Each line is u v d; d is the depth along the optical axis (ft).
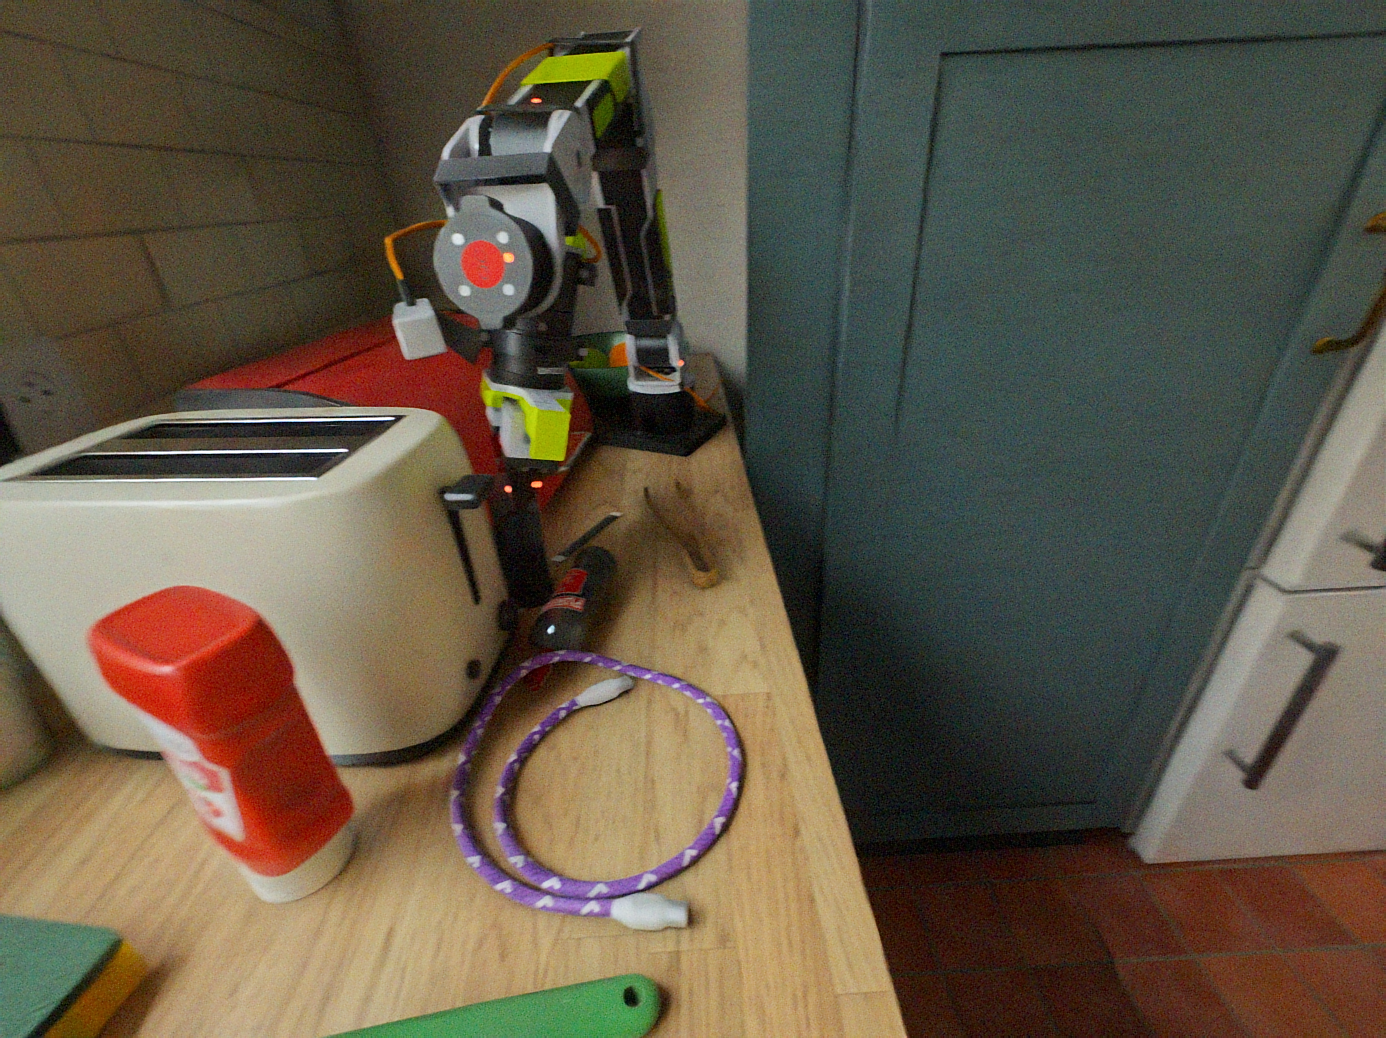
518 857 1.073
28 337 1.655
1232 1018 3.291
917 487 2.592
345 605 1.092
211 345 2.303
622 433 2.849
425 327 1.270
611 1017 0.842
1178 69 1.923
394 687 1.193
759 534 2.077
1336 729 3.359
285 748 0.911
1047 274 2.200
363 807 1.204
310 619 1.094
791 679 1.465
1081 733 3.362
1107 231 2.140
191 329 2.212
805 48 1.890
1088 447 2.535
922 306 2.236
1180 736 3.612
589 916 0.990
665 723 1.360
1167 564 2.837
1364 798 3.662
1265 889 3.863
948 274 2.186
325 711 1.196
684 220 3.967
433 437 1.274
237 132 2.511
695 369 3.987
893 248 2.113
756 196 2.078
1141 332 2.315
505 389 1.443
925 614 2.921
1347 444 2.593
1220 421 2.503
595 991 0.869
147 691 0.783
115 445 1.255
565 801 1.197
